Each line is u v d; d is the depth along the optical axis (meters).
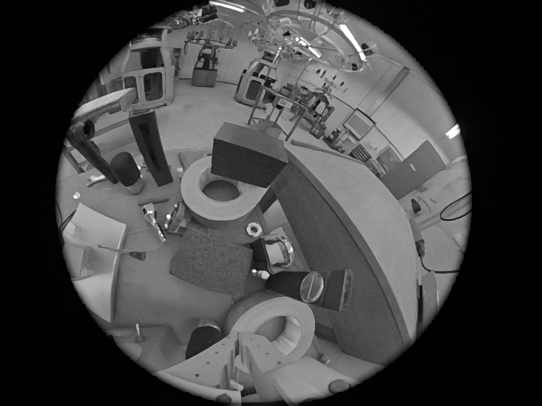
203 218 0.144
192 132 1.495
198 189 0.153
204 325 0.081
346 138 3.493
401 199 0.905
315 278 0.086
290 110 5.026
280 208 1.383
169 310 0.086
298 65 4.015
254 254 0.169
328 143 3.848
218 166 0.156
